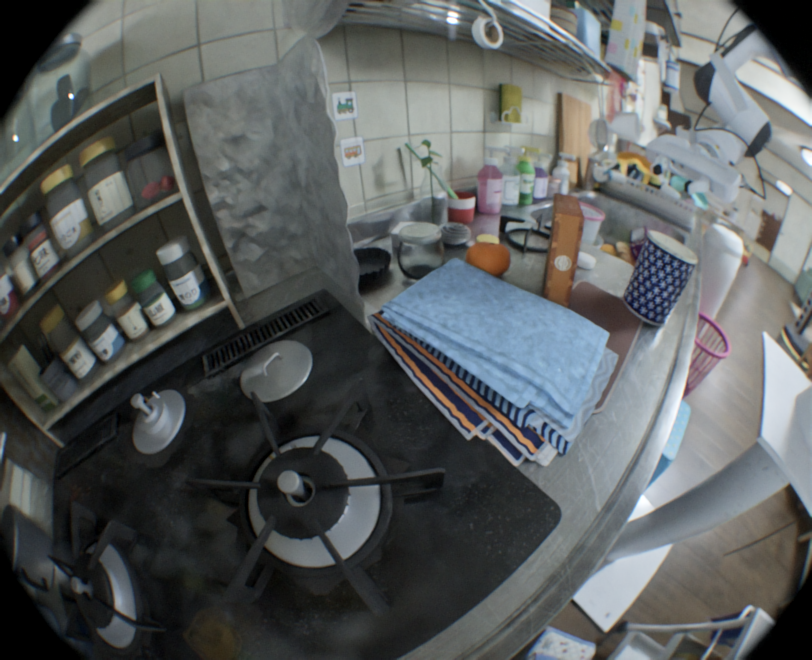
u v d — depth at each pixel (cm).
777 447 12.1
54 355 19.3
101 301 27.0
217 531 16.8
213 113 24.3
